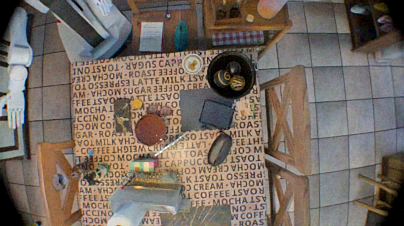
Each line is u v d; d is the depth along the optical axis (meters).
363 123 1.680
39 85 1.699
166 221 0.892
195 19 1.259
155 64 0.919
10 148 1.439
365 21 1.624
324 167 1.666
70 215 0.882
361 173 1.662
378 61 1.682
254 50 0.919
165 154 0.904
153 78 0.917
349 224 1.644
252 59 0.917
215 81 0.843
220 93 0.861
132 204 0.808
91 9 1.417
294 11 1.719
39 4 0.890
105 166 0.868
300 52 1.705
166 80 0.917
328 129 1.679
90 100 0.914
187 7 1.722
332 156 1.670
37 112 1.690
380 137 1.674
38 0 0.879
